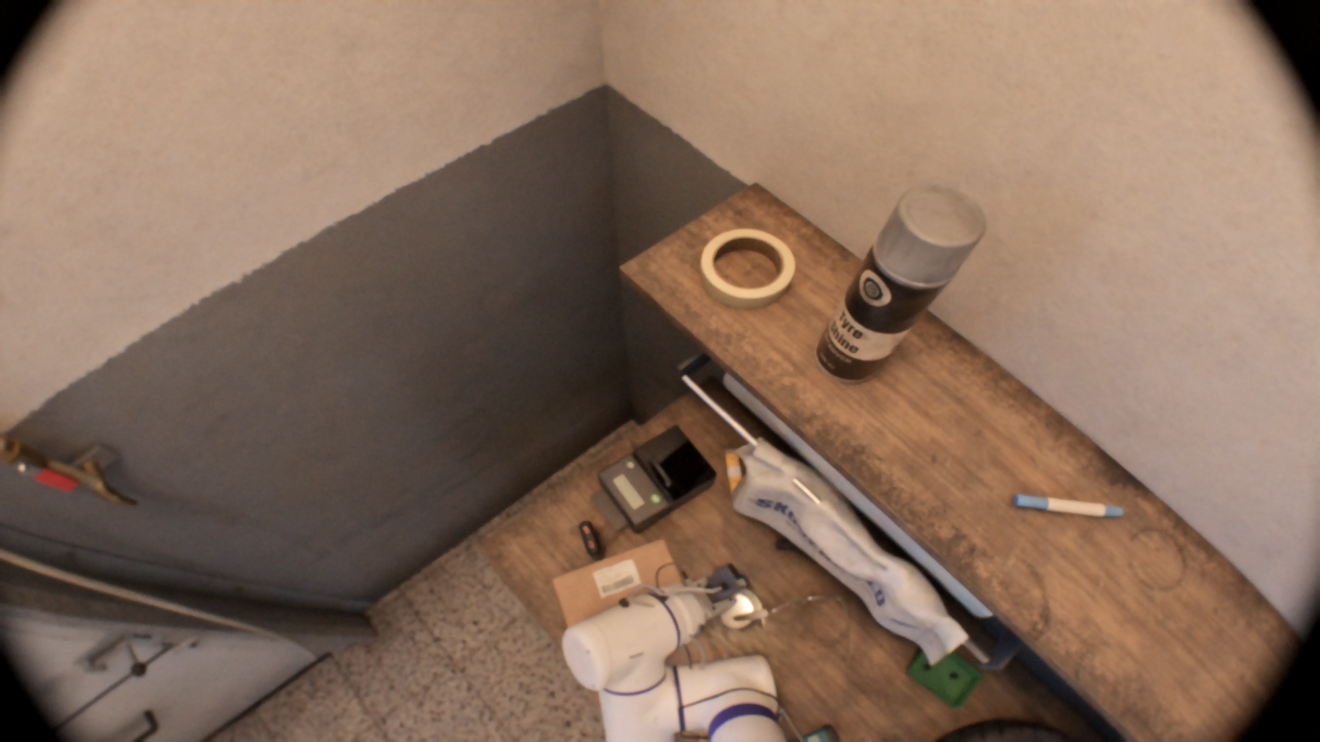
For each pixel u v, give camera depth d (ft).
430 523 5.640
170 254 2.061
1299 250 1.111
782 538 3.787
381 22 1.955
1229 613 1.676
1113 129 1.303
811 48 1.836
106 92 1.529
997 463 1.926
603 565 3.695
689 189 2.941
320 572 4.867
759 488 2.719
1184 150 1.202
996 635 3.494
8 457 1.917
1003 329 1.989
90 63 1.436
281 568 4.370
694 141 2.649
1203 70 1.063
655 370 5.301
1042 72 1.347
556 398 5.363
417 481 4.800
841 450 1.949
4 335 1.788
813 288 2.242
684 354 4.485
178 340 2.353
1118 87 1.232
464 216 2.950
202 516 3.287
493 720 5.787
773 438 4.096
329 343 2.987
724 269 2.281
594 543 3.445
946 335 2.149
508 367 4.375
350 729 5.708
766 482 2.668
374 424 3.794
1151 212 1.355
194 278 2.203
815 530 2.637
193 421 2.730
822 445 1.957
